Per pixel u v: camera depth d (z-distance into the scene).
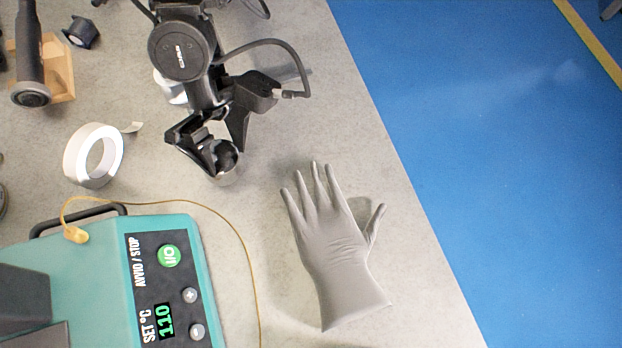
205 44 0.378
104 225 0.444
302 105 0.659
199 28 0.378
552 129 1.733
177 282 0.460
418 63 1.846
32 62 0.589
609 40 1.961
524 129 1.726
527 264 1.484
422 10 1.984
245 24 0.724
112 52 0.684
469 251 1.494
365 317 0.528
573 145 1.705
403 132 1.691
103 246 0.435
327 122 0.648
